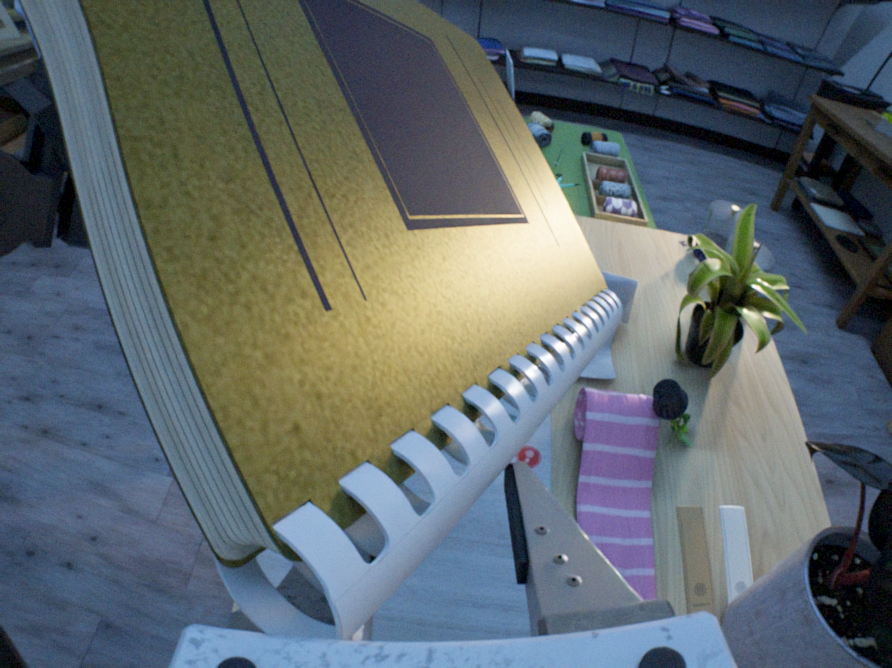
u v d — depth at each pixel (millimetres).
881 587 287
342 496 74
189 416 64
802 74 2722
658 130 3249
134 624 1029
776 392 718
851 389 1706
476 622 485
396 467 86
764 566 522
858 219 2246
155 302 63
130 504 1258
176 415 66
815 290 2144
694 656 52
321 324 84
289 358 76
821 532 378
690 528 562
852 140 1865
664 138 3159
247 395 67
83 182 69
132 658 971
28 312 1736
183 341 62
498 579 519
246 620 81
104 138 64
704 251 692
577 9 2770
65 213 254
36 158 244
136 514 1241
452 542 547
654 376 730
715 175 2860
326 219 96
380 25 160
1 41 1725
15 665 379
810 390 1694
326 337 84
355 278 96
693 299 688
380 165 121
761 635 392
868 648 337
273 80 98
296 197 91
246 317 72
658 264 919
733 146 3227
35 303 1775
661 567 529
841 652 313
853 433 1553
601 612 81
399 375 96
